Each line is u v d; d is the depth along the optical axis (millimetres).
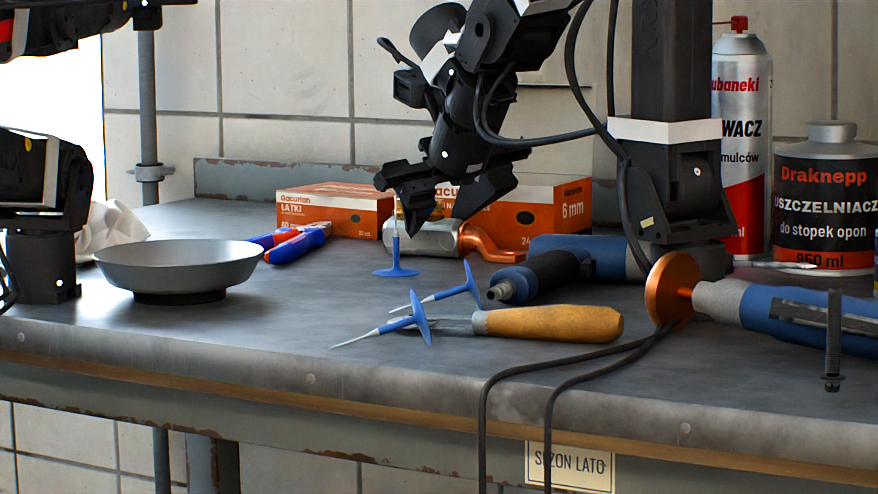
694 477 1234
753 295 1341
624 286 1609
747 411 1158
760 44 1728
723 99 1725
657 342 1371
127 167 2368
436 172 1719
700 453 1179
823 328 1292
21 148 1485
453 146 1679
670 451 1191
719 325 1431
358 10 2142
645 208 1441
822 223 1637
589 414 1219
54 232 1570
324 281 1657
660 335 1375
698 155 1466
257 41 2227
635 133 1451
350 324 1458
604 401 1211
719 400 1186
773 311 1301
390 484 2206
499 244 1831
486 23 1589
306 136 2206
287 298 1575
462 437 1332
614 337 1364
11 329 1506
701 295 1377
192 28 2280
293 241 1779
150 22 1725
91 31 1625
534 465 1301
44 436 2519
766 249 1750
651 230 1438
